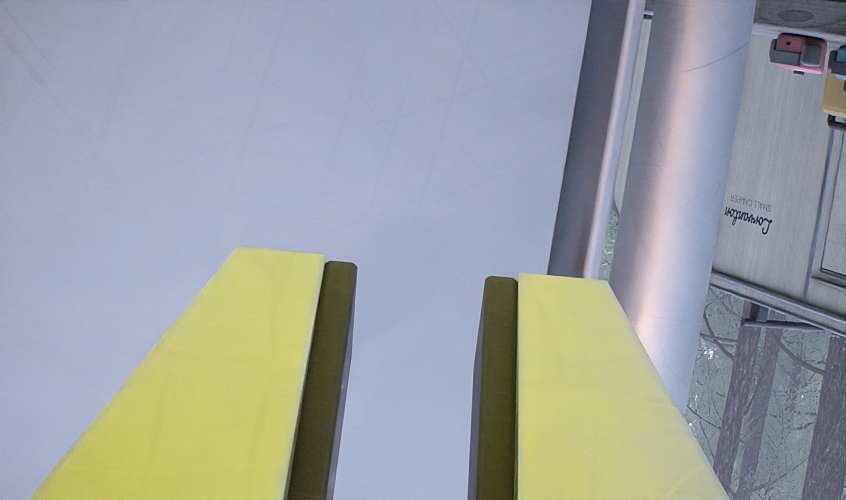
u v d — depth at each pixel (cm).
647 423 8.7
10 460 30.3
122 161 30.1
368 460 33.2
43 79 29.2
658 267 34.2
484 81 32.6
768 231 547.9
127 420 8.4
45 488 7.9
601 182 33.8
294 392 8.7
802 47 175.2
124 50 29.7
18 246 29.6
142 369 8.7
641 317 34.4
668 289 34.2
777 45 180.3
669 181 34.0
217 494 8.0
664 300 34.3
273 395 8.7
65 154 29.6
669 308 34.3
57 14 29.1
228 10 30.3
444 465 34.0
